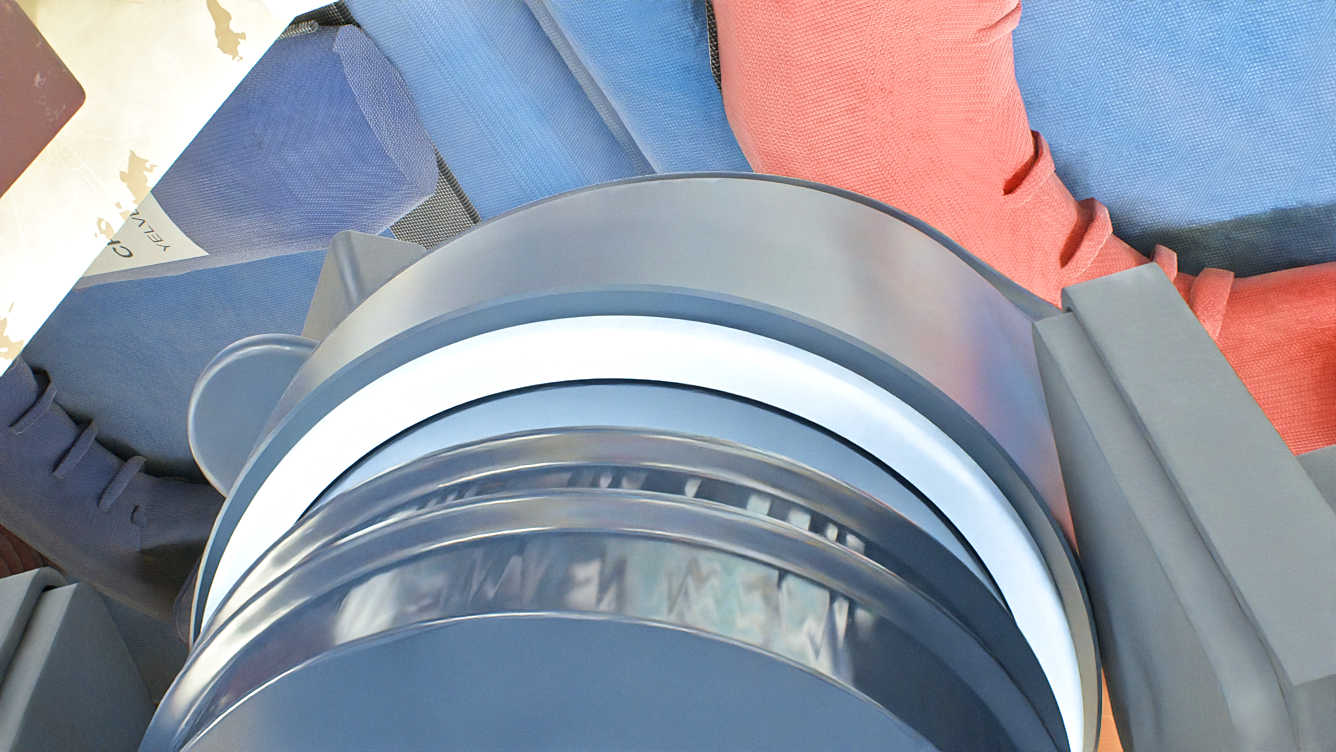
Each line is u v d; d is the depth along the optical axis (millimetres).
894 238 122
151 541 964
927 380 104
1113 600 100
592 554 84
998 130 600
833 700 80
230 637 89
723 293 103
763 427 99
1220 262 661
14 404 945
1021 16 617
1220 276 631
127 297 910
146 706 111
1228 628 74
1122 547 90
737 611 82
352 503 94
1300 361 604
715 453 93
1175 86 615
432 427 102
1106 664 111
